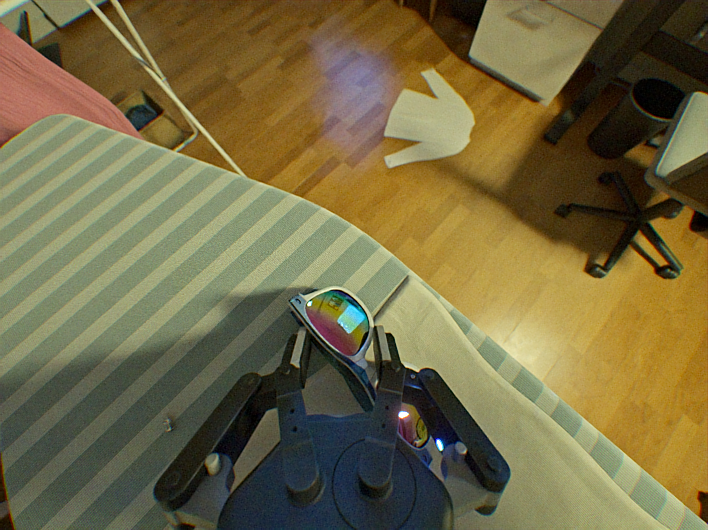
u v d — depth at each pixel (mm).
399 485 94
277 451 104
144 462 187
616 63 1138
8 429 196
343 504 88
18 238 245
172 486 90
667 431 938
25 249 241
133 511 179
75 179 262
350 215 1237
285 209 244
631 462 179
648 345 1026
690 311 1058
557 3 1034
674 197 747
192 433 192
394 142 1351
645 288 1092
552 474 176
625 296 1085
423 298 215
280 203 246
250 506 87
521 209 1217
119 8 588
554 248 1157
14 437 194
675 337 1031
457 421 117
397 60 1522
